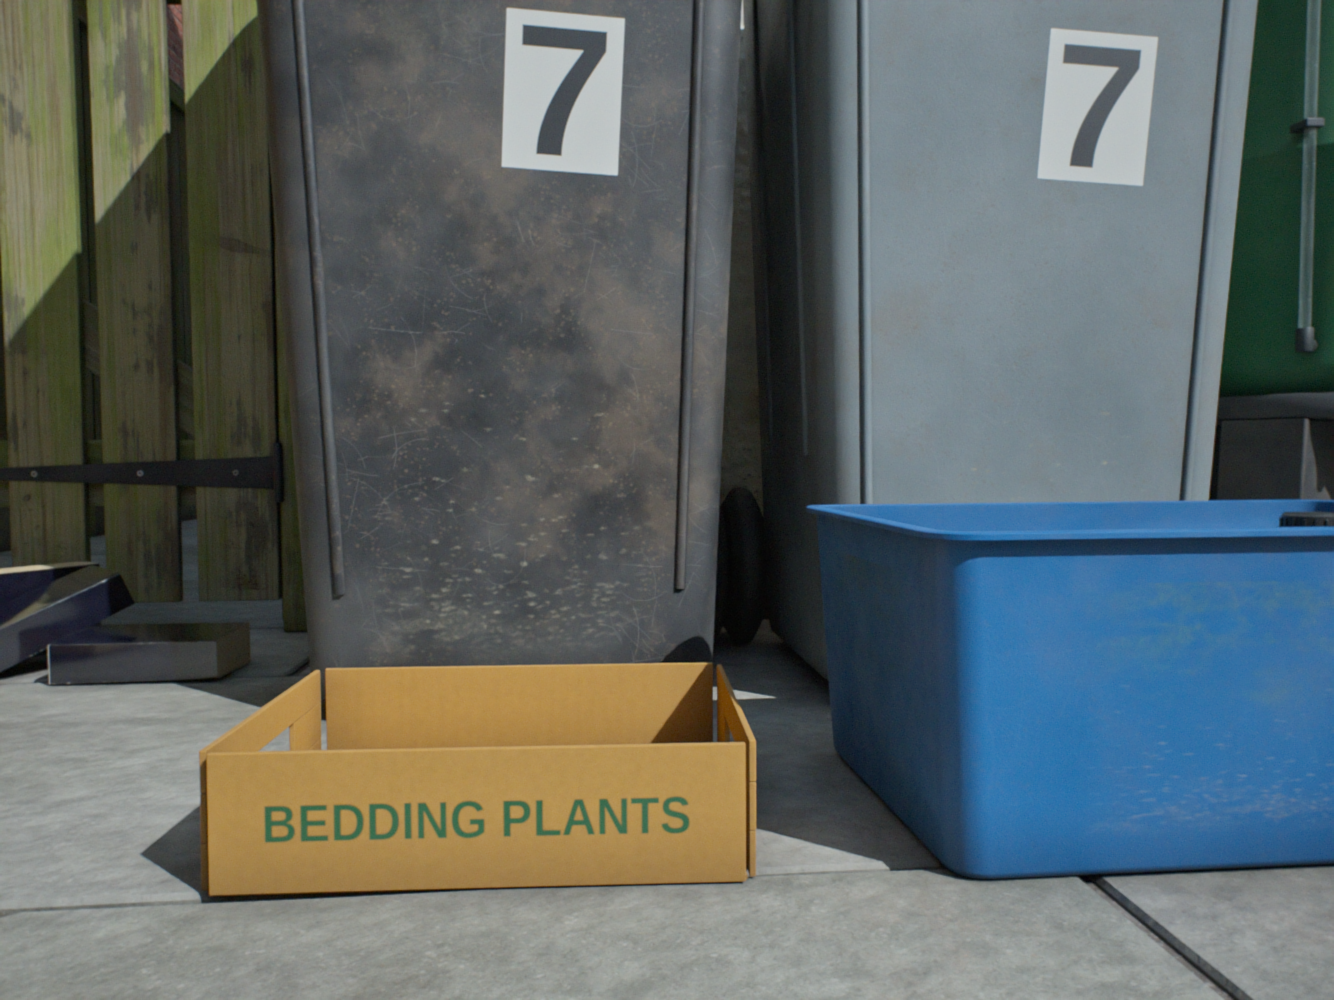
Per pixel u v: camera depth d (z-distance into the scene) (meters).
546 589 0.954
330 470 0.921
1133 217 0.976
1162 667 0.594
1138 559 0.585
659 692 0.817
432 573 0.943
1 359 2.790
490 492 0.940
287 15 0.883
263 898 0.593
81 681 1.126
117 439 1.414
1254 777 0.607
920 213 0.958
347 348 0.915
